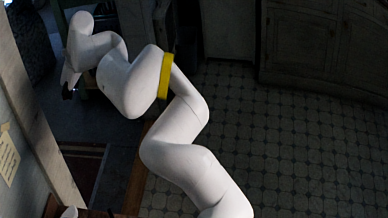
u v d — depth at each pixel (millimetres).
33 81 2915
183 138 735
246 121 2413
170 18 2200
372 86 2252
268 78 2506
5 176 923
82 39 863
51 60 3004
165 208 2189
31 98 985
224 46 2604
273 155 2261
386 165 2119
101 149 2465
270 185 2166
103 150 2458
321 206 2056
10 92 873
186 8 2789
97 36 881
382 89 2228
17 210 1001
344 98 2419
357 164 2152
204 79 2648
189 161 674
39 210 1128
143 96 722
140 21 1929
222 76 2640
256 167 2236
